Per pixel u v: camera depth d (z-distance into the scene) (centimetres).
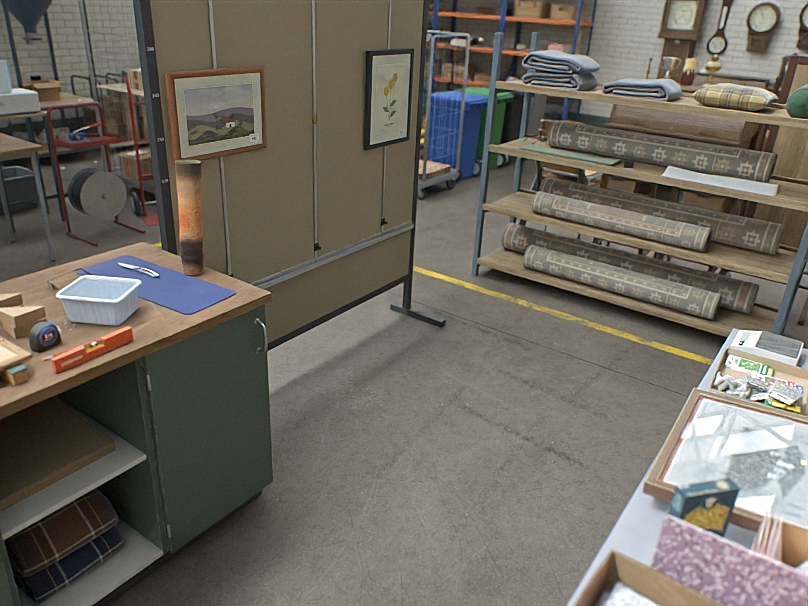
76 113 761.8
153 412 192.3
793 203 338.5
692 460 165.6
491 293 443.9
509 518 252.2
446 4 1063.9
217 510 228.1
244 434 228.2
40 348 173.4
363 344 370.9
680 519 139.2
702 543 125.5
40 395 158.9
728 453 167.3
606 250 444.0
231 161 260.9
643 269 428.2
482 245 529.3
